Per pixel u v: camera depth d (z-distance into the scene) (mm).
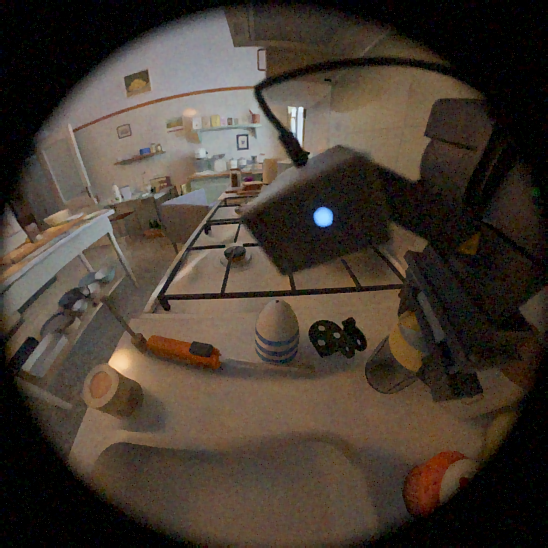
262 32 353
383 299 338
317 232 56
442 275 93
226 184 2105
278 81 52
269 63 488
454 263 86
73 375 820
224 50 1256
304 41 400
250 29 332
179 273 406
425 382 100
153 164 2087
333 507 89
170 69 1305
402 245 348
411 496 78
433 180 94
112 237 1216
